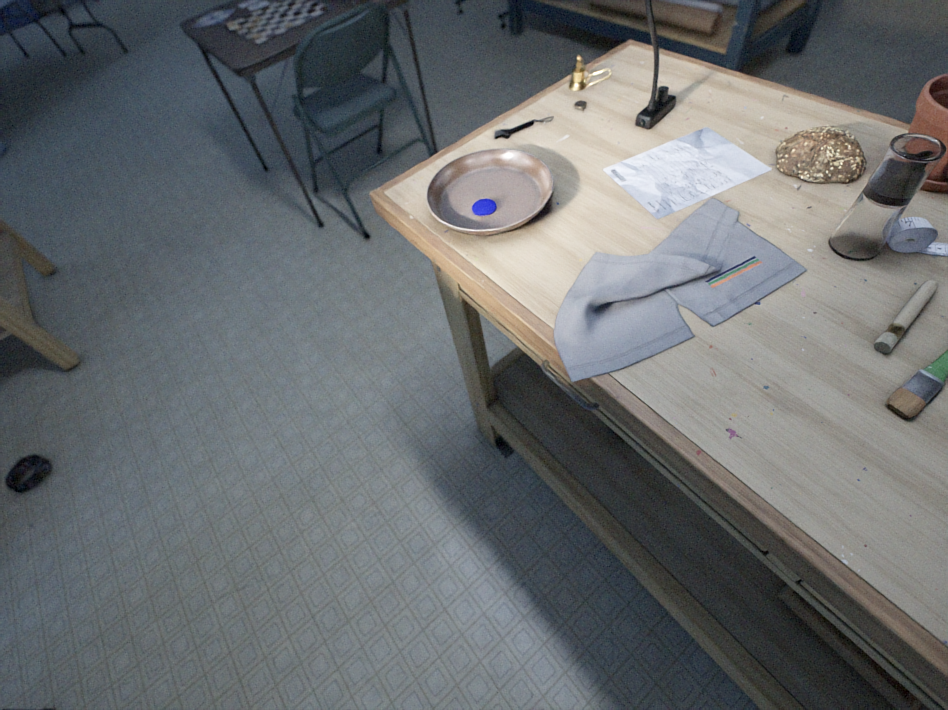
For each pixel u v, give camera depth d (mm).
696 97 862
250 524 1421
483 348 1076
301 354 1784
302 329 1859
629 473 1094
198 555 1388
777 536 432
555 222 720
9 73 4280
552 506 1324
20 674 1264
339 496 1432
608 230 693
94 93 3663
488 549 1282
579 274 649
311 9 1849
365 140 2629
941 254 580
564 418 1200
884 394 491
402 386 1633
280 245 2191
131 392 1799
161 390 1783
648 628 1123
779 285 588
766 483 457
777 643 870
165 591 1340
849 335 537
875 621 389
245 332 1896
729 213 670
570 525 1287
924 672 375
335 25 1591
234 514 1447
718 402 513
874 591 394
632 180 750
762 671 851
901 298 555
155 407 1739
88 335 2026
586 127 856
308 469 1500
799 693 825
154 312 2049
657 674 1069
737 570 948
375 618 1222
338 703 1125
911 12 2585
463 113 2643
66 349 1875
